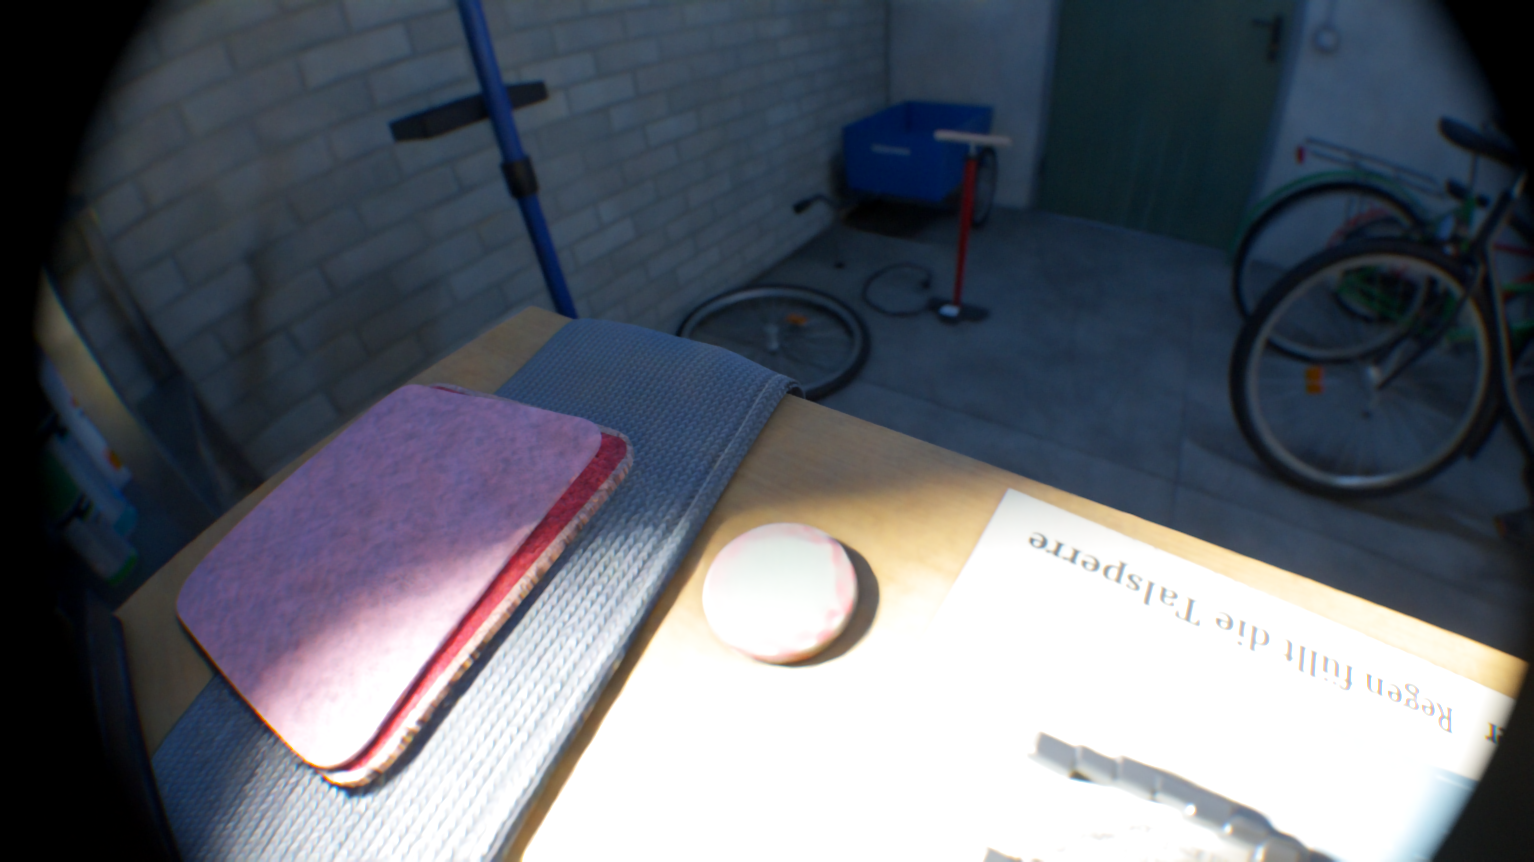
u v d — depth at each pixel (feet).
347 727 0.497
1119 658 0.532
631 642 0.598
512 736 0.515
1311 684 0.465
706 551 0.700
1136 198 7.899
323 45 2.717
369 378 3.779
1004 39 7.619
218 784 0.438
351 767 0.469
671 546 0.697
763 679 0.565
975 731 0.495
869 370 5.832
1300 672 0.479
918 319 6.550
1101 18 6.658
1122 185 7.912
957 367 5.758
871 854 0.421
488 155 4.035
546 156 4.485
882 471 0.784
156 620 0.618
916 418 5.191
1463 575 3.077
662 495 0.766
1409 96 4.715
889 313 6.646
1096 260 7.508
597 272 5.374
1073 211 8.606
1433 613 2.937
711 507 0.743
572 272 5.135
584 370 1.015
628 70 4.852
